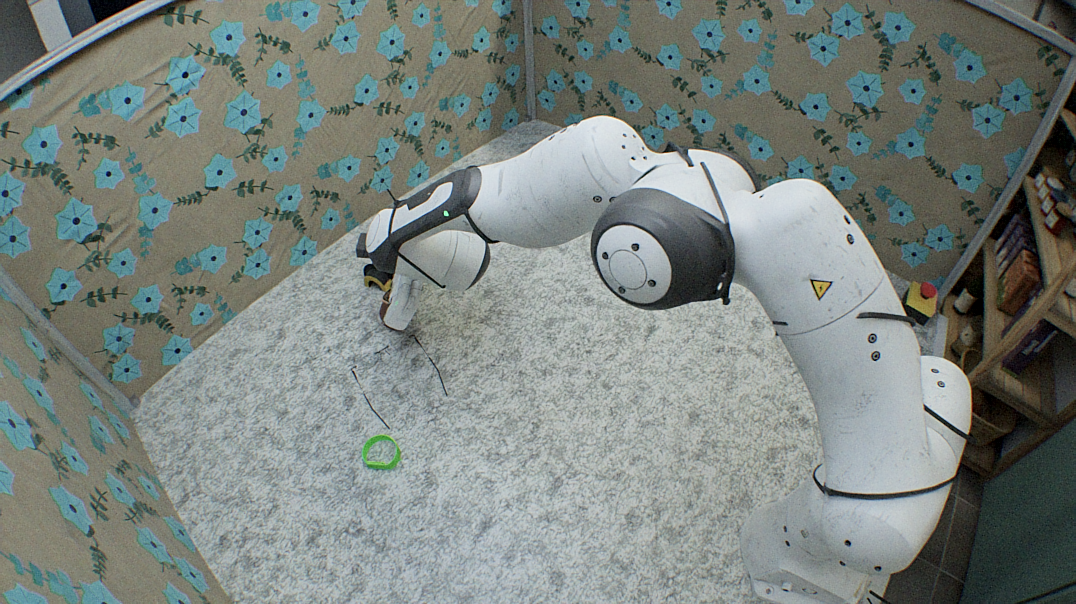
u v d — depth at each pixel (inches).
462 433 31.02
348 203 42.99
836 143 37.17
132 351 30.11
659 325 36.80
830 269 12.95
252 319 37.55
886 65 30.15
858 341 13.12
